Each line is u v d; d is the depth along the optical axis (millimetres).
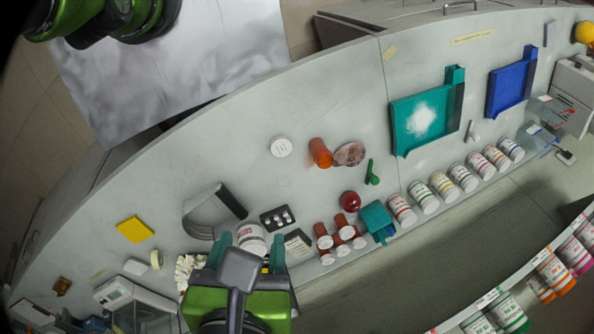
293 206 637
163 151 376
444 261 760
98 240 397
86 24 125
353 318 705
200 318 154
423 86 541
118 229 406
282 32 463
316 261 842
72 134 735
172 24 337
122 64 326
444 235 817
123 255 467
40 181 691
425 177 807
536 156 934
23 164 548
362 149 580
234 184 506
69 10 75
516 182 879
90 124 351
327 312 731
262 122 440
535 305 594
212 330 133
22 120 442
